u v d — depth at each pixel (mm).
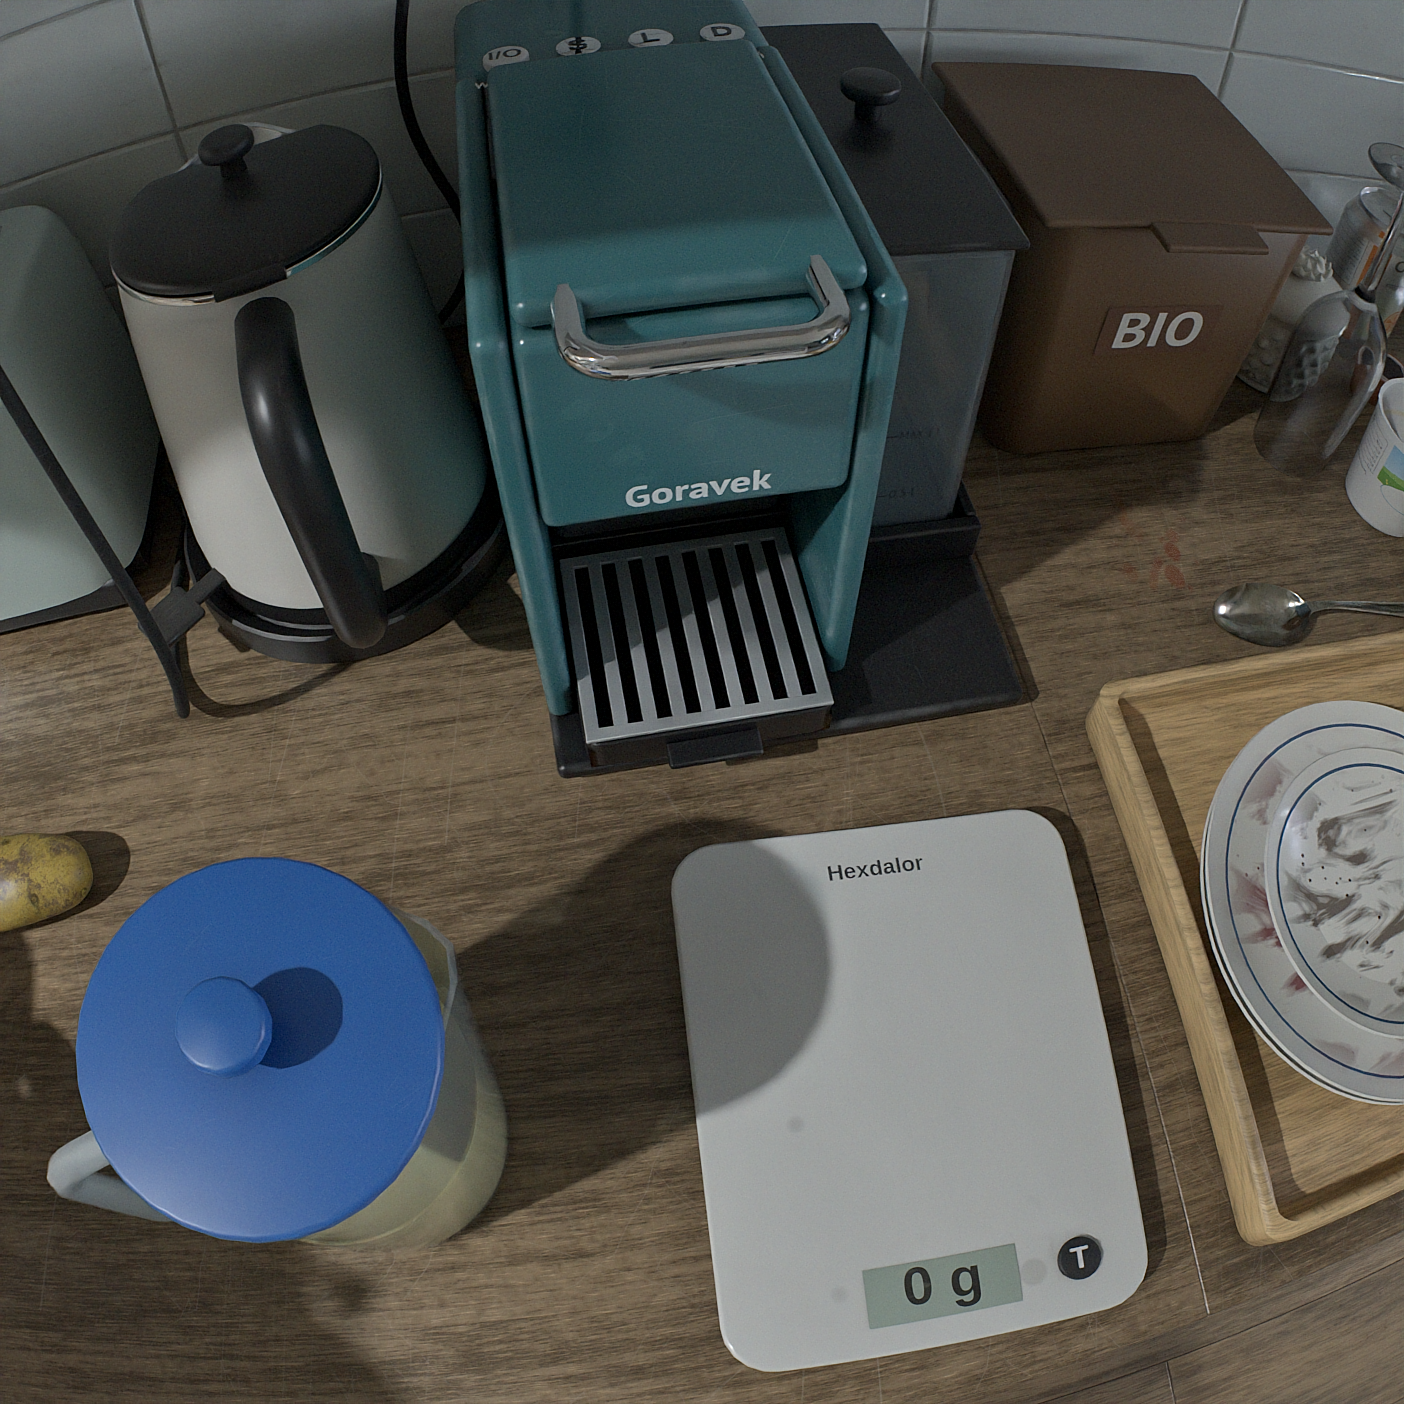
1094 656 543
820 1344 377
